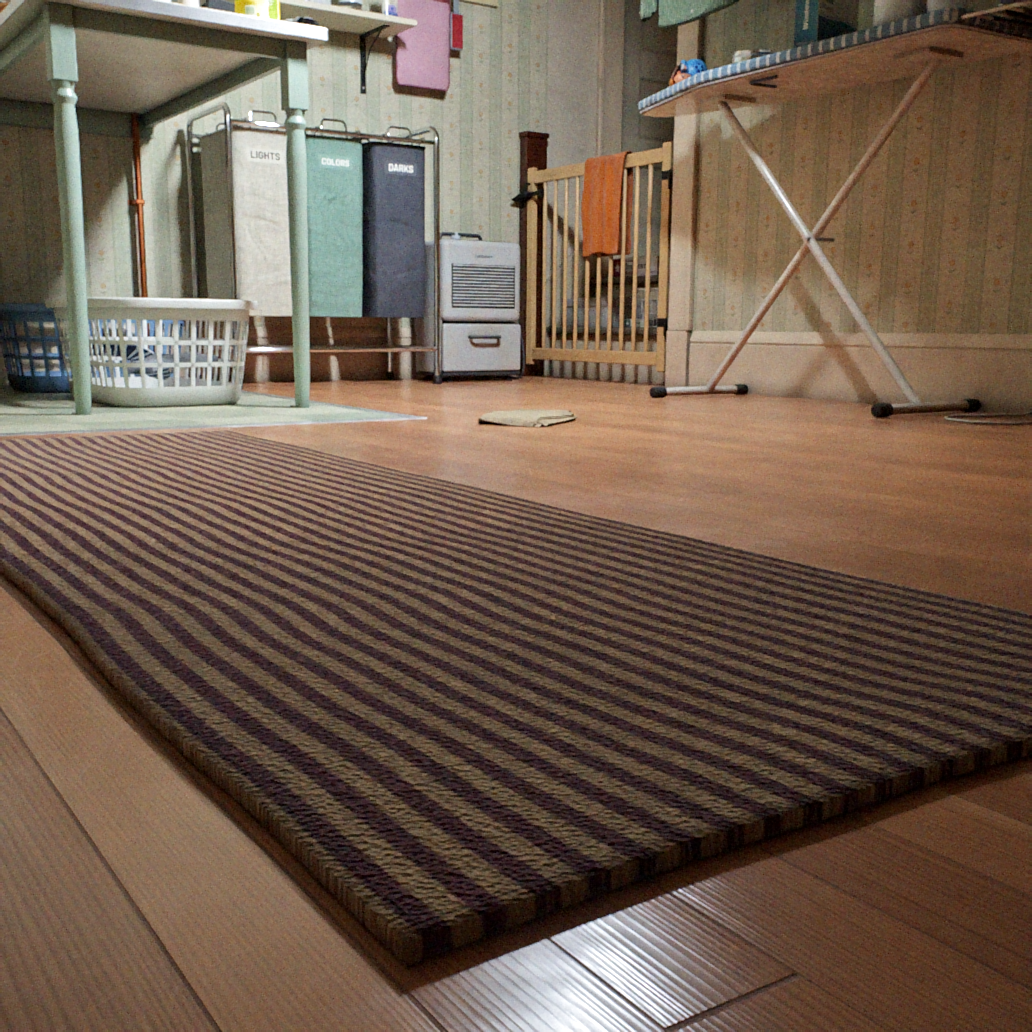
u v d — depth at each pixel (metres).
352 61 4.125
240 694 0.636
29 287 3.652
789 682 0.680
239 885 0.444
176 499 1.353
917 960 0.397
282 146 3.638
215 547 1.069
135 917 0.421
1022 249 2.813
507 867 0.437
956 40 2.606
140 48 2.824
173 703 0.621
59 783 0.541
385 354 4.335
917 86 2.790
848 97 3.202
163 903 0.430
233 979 0.381
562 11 4.569
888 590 0.898
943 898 0.439
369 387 3.790
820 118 3.288
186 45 2.610
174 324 2.795
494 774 0.530
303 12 3.832
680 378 3.831
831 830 0.496
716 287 3.687
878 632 0.787
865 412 2.858
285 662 0.700
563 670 0.699
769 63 2.897
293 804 0.493
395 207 3.881
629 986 0.379
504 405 3.019
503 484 1.544
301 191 2.778
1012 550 1.117
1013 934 0.415
